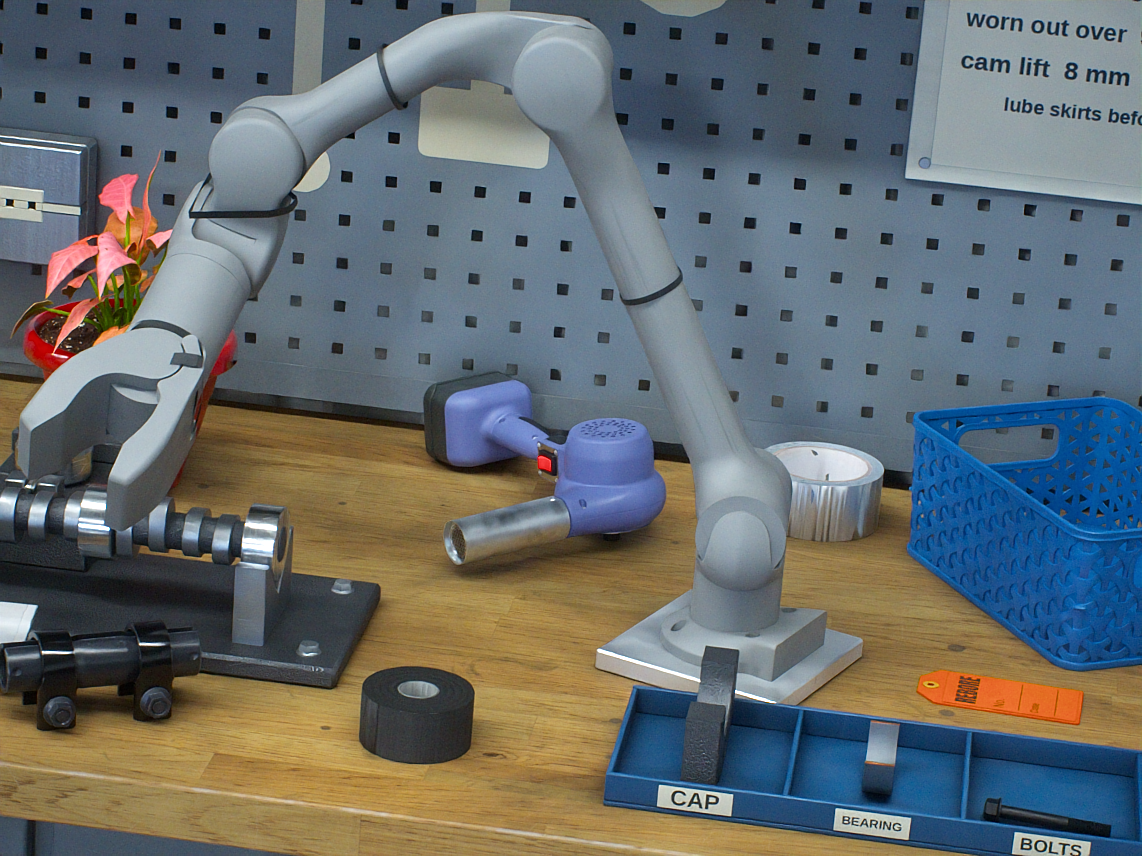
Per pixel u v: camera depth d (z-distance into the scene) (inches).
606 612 102.14
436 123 111.69
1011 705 97.83
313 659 95.68
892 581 106.27
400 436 115.08
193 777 89.52
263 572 95.50
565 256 112.57
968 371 111.94
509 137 111.50
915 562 107.93
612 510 105.39
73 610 97.60
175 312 93.13
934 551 106.98
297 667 95.27
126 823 89.52
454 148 111.88
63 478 100.15
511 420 110.97
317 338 114.73
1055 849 88.42
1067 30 107.63
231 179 94.46
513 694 96.04
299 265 113.97
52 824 92.30
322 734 92.60
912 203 110.35
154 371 91.43
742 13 109.10
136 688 92.21
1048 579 100.81
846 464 111.52
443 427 111.66
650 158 111.08
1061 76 108.13
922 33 108.32
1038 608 101.59
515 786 90.51
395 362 114.62
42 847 92.57
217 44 111.87
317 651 96.00
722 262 111.89
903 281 111.25
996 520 110.22
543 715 94.87
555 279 112.88
